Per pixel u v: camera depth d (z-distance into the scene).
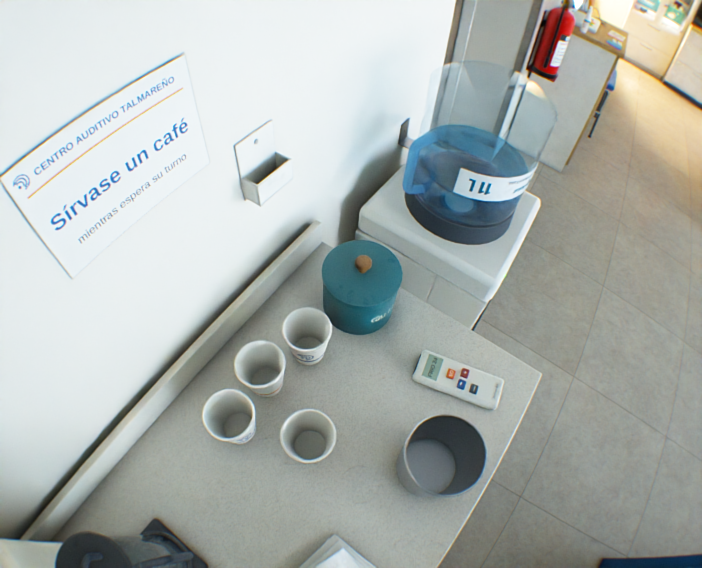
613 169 2.426
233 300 0.686
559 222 2.097
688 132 2.950
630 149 2.602
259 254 0.680
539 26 1.669
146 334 0.524
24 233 0.292
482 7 1.655
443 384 0.631
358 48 0.576
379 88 0.708
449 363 0.651
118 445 0.537
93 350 0.444
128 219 0.394
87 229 0.352
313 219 0.782
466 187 0.662
